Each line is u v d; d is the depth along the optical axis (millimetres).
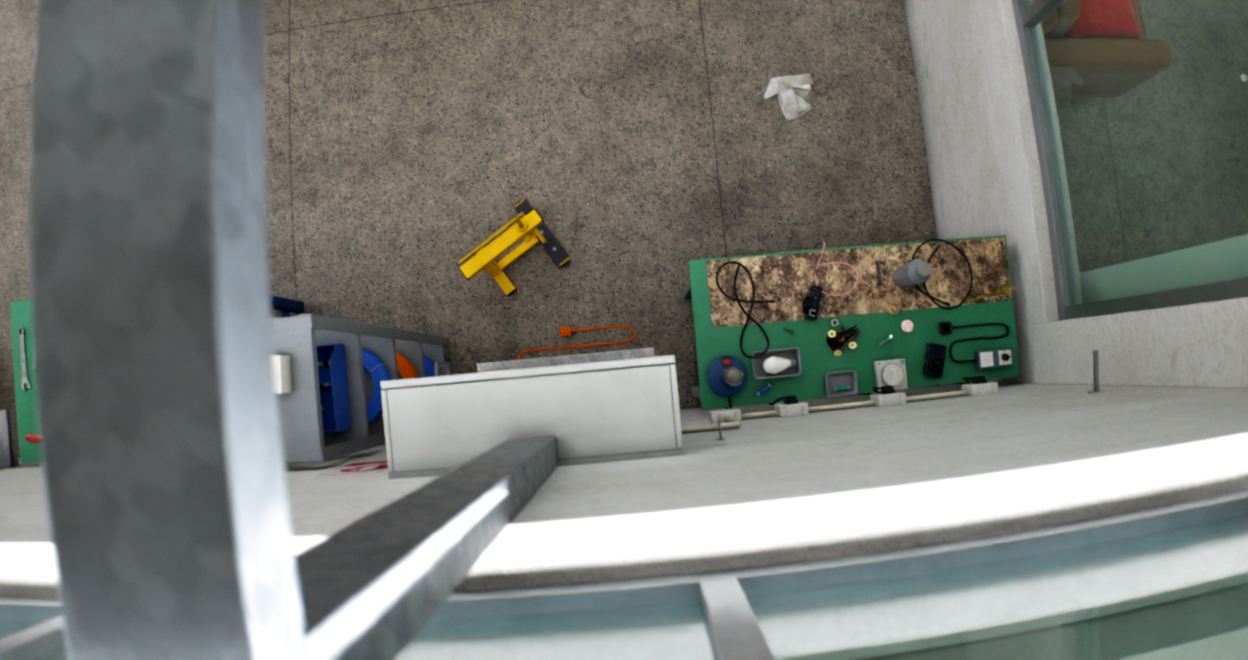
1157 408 1461
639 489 1215
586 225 3458
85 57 327
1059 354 2461
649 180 3465
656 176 3466
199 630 317
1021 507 1009
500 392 1634
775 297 2663
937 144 3325
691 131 3474
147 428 320
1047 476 1010
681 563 1007
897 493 1010
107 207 324
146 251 323
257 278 364
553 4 3496
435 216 3459
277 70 3486
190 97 326
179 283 323
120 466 320
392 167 3468
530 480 1213
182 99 326
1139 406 1540
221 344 323
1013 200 2686
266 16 3497
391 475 1627
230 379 329
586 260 3452
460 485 948
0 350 3435
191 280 323
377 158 3469
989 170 2851
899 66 3486
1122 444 1089
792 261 2668
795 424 2094
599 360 2576
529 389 1634
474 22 3493
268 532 348
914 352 2657
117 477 319
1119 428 1260
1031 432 1368
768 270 2667
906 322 2654
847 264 2668
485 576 1006
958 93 3039
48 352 322
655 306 3444
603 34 3491
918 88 3460
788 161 3469
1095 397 1865
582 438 1630
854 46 3490
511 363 2575
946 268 2667
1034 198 2557
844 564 963
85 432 320
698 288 2665
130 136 325
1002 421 1604
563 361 2576
